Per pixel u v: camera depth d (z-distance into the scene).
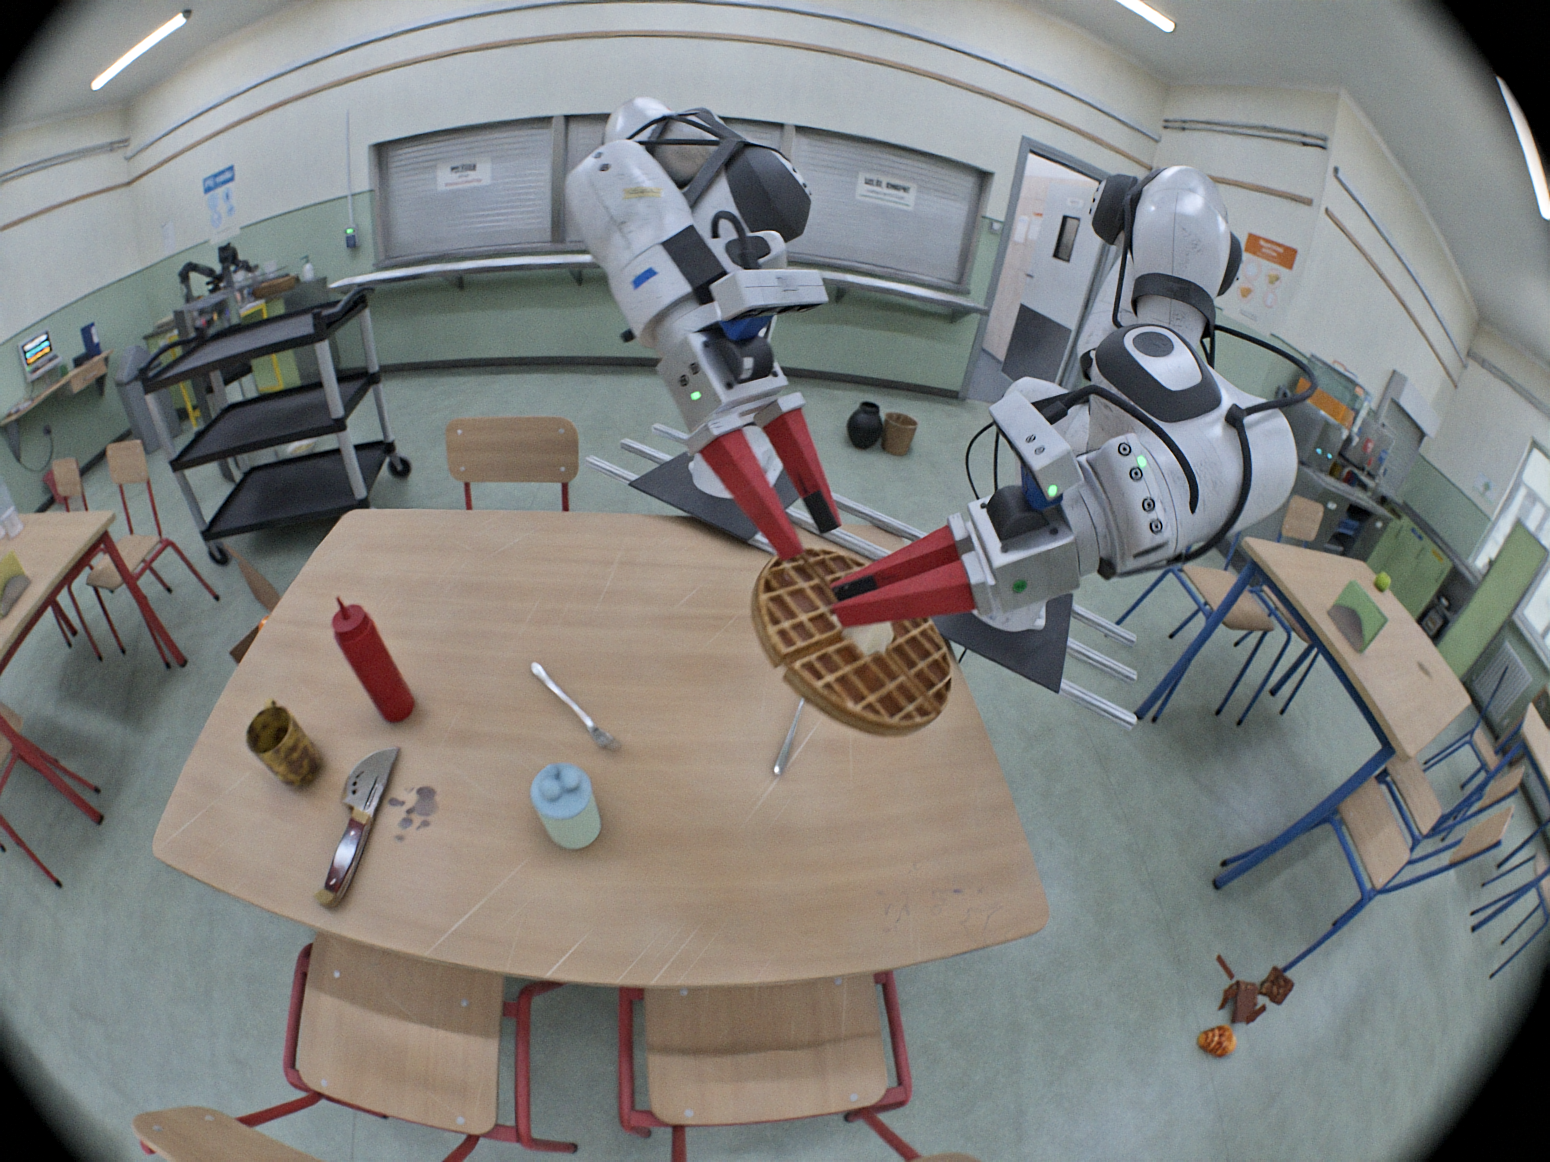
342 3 1.388
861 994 0.609
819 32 2.093
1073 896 1.049
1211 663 1.777
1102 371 0.317
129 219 1.675
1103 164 2.521
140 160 1.414
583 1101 0.649
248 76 1.464
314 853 0.428
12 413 1.013
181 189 1.797
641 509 2.151
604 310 3.232
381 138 2.171
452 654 0.696
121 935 0.467
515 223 2.891
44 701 0.765
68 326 1.423
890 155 2.757
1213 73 1.512
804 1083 0.501
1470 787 0.991
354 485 1.633
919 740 0.679
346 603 0.733
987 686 1.603
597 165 0.317
